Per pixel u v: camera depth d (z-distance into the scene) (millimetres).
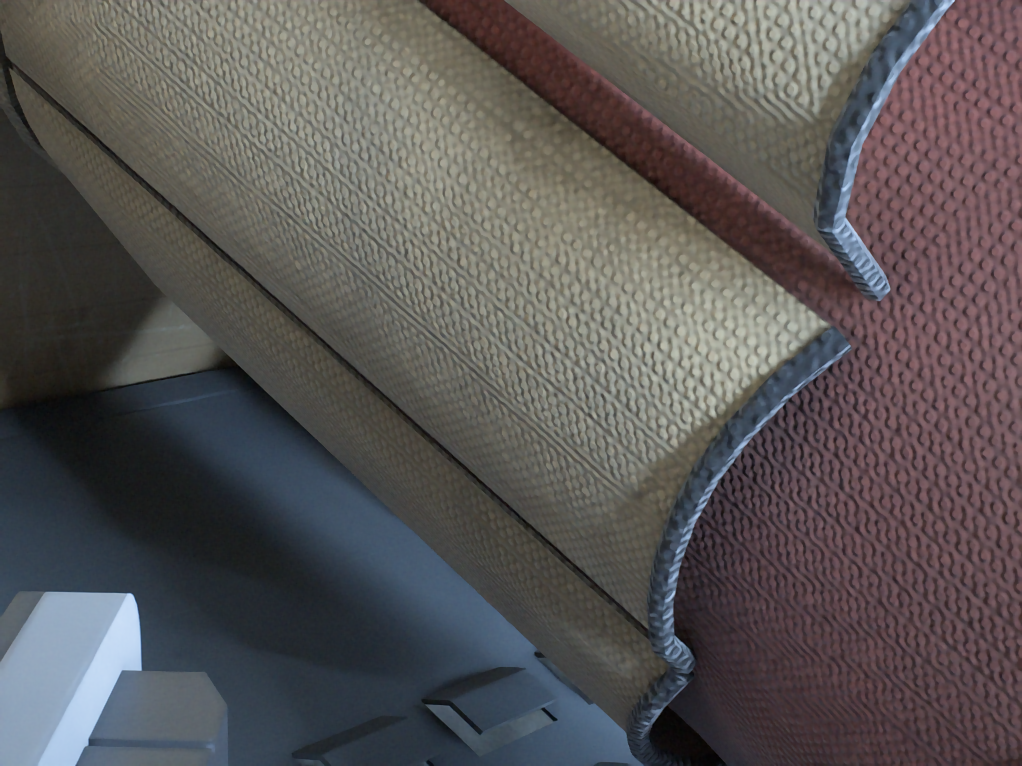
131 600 138
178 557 579
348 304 385
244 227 398
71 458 593
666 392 341
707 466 337
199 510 601
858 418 330
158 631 549
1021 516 314
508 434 368
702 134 321
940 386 321
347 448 426
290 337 419
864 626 337
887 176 326
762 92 299
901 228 325
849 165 291
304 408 431
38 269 572
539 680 599
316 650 574
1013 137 320
